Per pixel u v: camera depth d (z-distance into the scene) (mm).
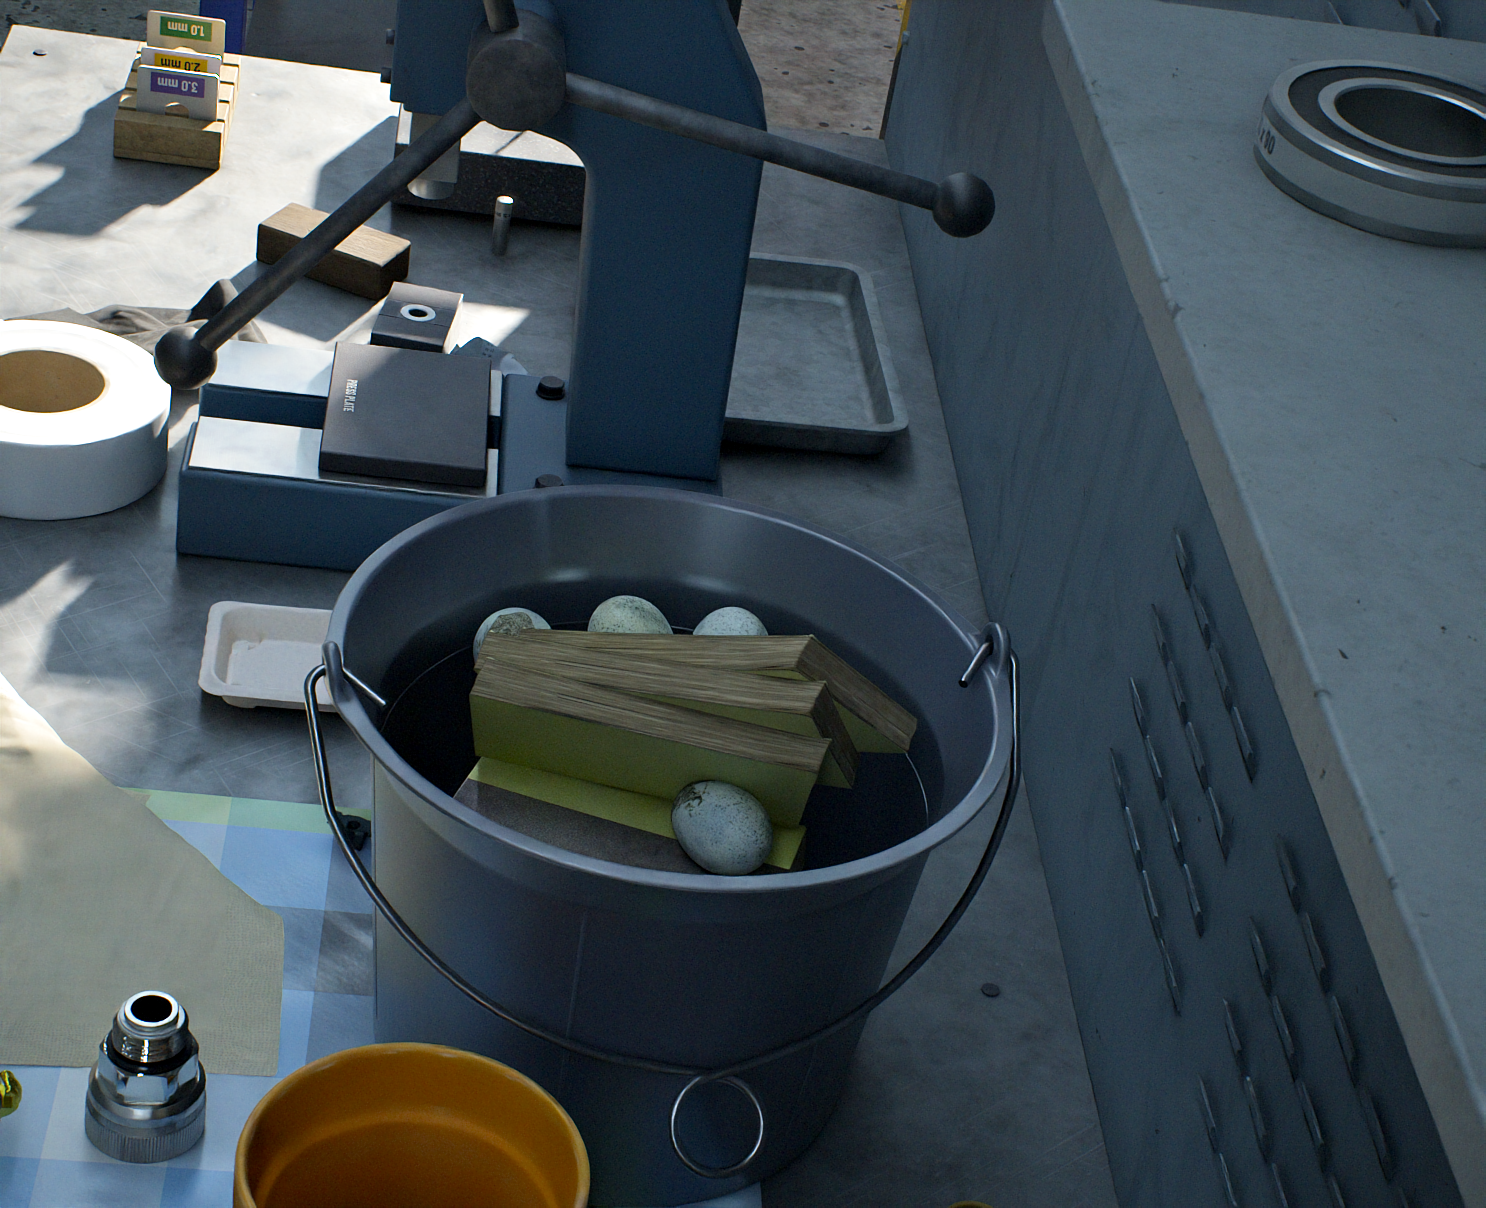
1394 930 535
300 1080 1139
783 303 2073
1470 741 585
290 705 1553
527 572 1357
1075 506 1564
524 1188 1162
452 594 1328
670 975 1180
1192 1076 1242
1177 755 1315
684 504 1375
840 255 2167
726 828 1266
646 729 1244
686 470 1717
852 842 1382
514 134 2118
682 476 1721
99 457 1672
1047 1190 1336
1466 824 559
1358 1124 1036
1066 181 1671
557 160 2092
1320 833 1108
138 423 1690
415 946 1187
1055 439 1629
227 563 1674
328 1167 1166
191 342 1579
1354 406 708
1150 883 1338
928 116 2167
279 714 1556
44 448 1652
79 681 1552
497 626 1321
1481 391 726
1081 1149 1363
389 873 1242
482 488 1673
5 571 1630
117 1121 1244
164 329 1846
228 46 3210
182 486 1645
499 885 1172
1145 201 796
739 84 1576
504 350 1952
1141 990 1335
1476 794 569
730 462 1871
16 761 1463
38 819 1434
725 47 1564
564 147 2113
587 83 1508
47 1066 1299
